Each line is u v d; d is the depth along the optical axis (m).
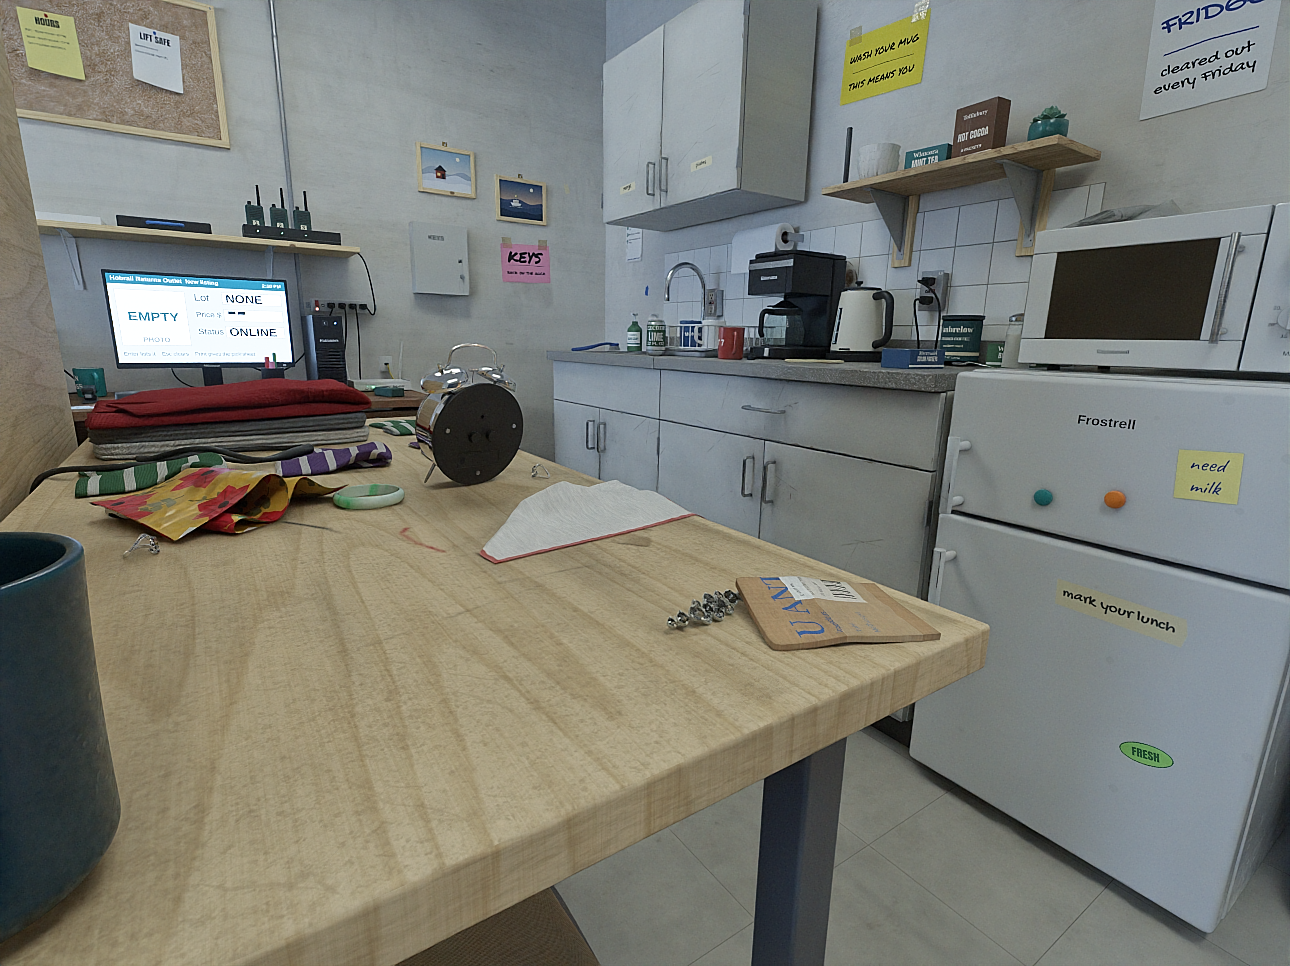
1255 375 1.230
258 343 2.387
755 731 0.284
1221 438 0.948
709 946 1.042
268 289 2.372
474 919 0.217
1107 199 1.535
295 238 2.453
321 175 2.616
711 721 0.288
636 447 2.292
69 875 0.180
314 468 0.773
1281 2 1.261
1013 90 1.678
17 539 0.199
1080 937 1.070
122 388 2.393
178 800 0.234
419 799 0.237
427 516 0.605
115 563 0.469
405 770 0.252
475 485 0.733
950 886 1.166
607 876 1.174
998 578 1.247
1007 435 1.203
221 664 0.330
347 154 2.653
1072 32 1.555
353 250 2.514
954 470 1.241
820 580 0.431
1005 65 1.687
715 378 1.895
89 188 2.237
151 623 0.374
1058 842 1.210
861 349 1.917
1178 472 0.994
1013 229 1.710
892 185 1.795
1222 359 1.050
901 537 1.434
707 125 2.156
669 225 2.776
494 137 2.971
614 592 0.432
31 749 0.168
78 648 0.182
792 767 0.375
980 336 1.727
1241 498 0.937
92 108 2.193
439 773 0.251
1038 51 1.620
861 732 1.622
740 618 0.396
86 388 1.970
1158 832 1.072
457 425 0.690
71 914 0.188
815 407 1.595
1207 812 1.013
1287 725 1.043
